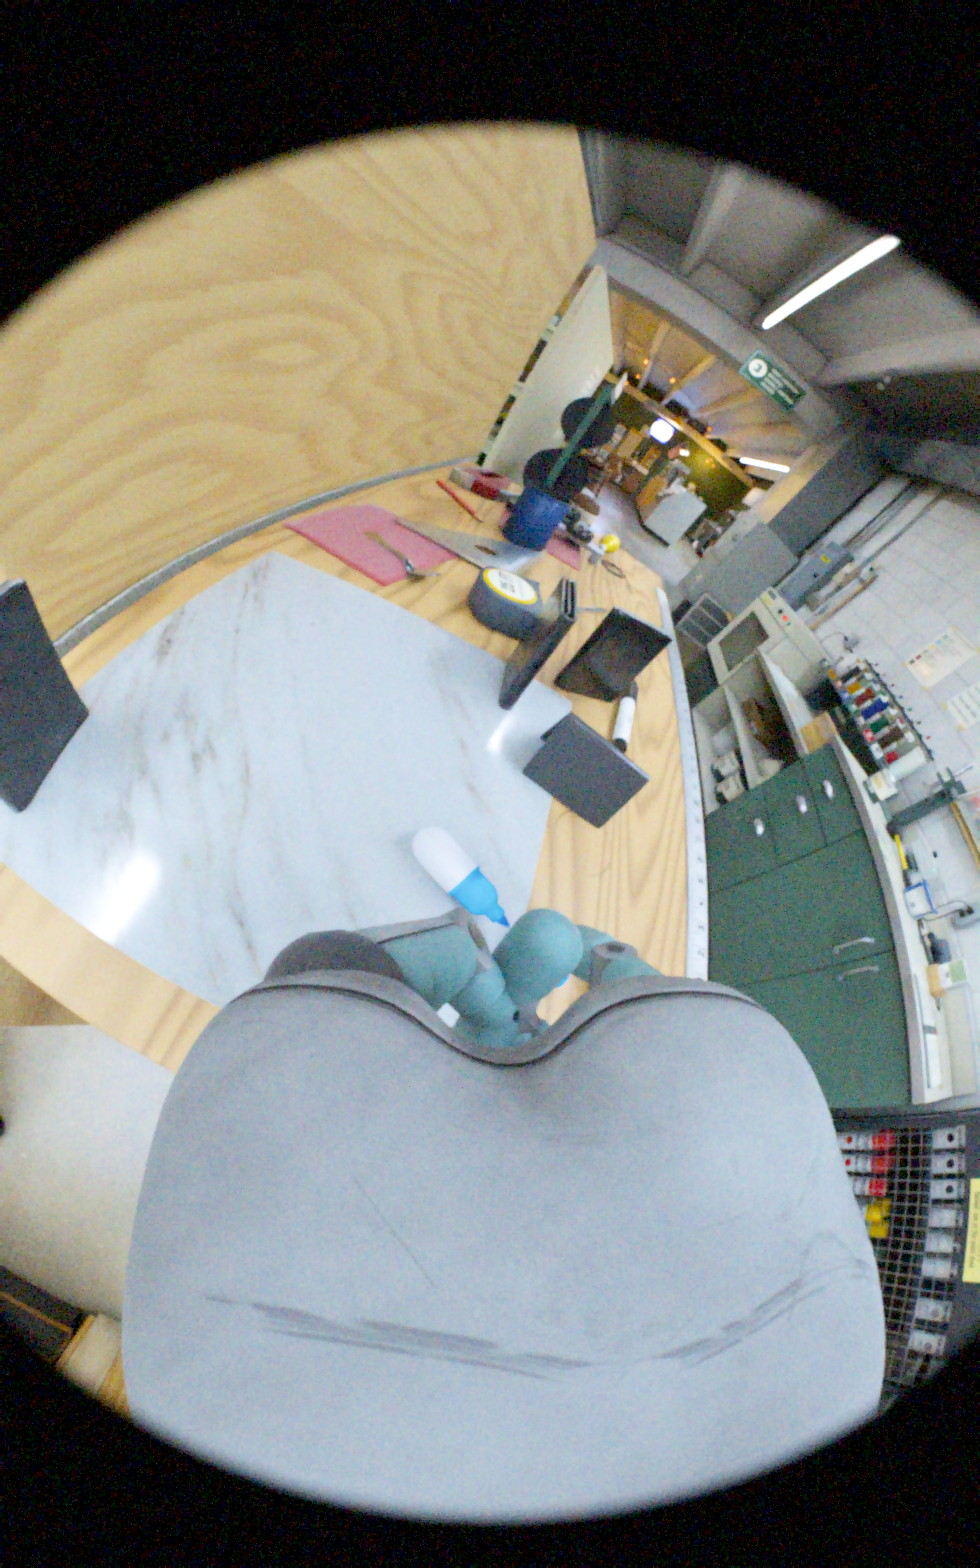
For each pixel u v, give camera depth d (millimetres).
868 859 975
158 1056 125
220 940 163
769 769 1823
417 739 274
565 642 441
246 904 177
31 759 123
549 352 923
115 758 167
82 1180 383
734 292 1167
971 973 794
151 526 194
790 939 1149
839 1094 715
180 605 229
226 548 276
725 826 1724
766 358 1454
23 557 105
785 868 1303
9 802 114
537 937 113
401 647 310
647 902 308
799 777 1397
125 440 120
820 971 983
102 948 131
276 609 269
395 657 302
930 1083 514
